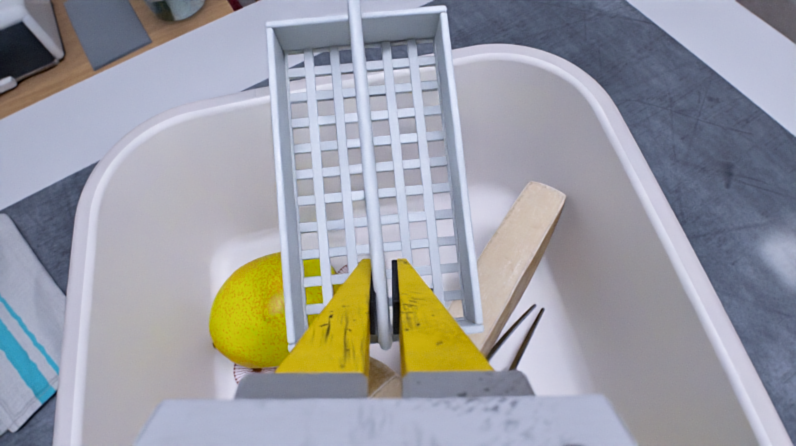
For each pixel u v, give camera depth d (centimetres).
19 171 44.1
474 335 27.6
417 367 11.0
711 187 39.1
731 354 20.7
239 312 28.6
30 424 33.3
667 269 23.5
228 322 28.8
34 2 57.0
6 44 60.4
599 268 29.2
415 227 38.5
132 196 28.9
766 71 44.8
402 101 31.0
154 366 27.2
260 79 47.6
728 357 20.7
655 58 45.7
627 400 28.1
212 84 47.6
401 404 8.2
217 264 37.5
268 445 7.3
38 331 35.5
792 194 38.4
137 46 59.5
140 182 29.3
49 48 57.1
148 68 49.2
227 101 29.0
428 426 7.7
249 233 38.1
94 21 62.5
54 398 34.1
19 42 60.4
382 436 7.5
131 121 46.1
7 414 33.0
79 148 44.9
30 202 42.0
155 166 29.7
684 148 40.9
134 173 28.7
